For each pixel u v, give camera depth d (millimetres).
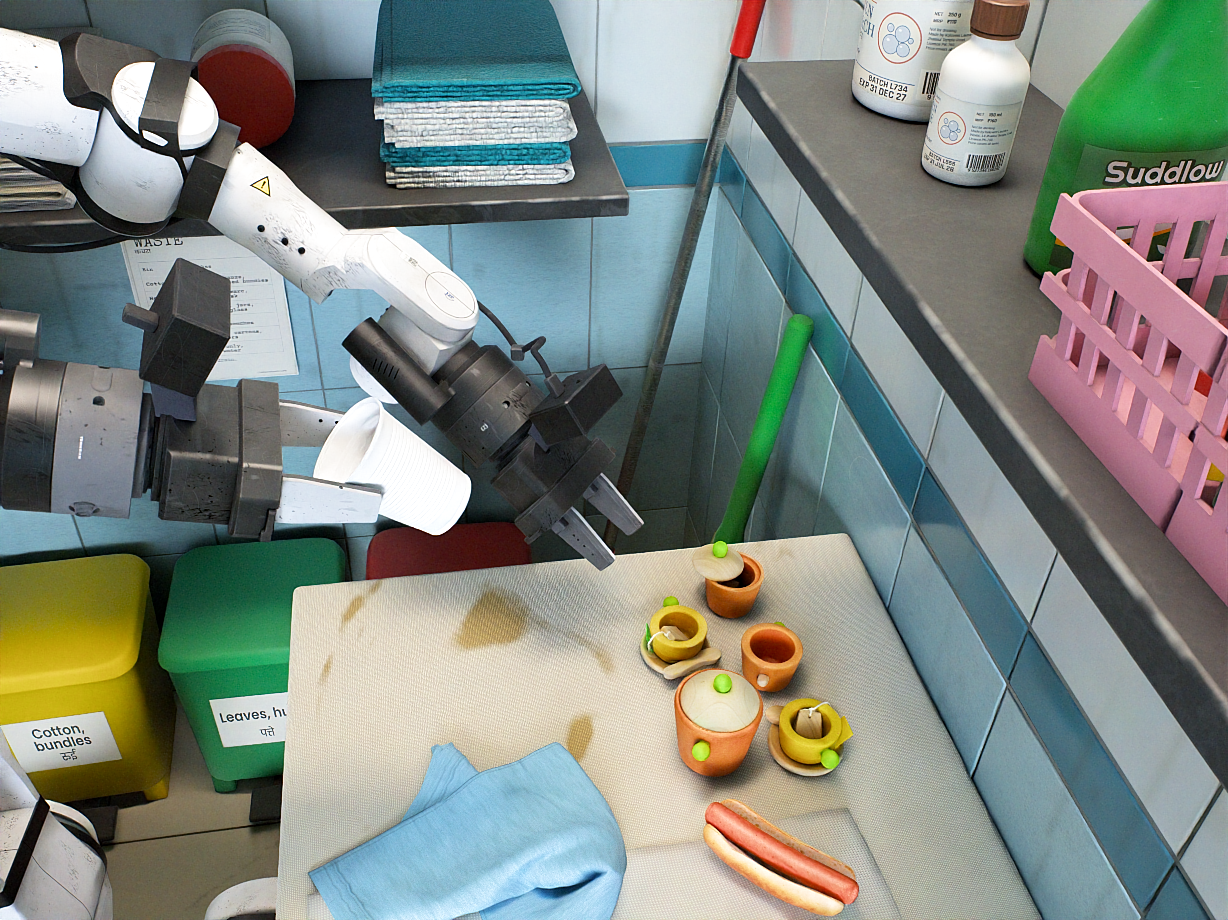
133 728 1710
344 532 1902
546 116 1168
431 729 994
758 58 1403
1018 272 579
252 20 1264
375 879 873
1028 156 695
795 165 709
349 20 1397
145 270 1537
